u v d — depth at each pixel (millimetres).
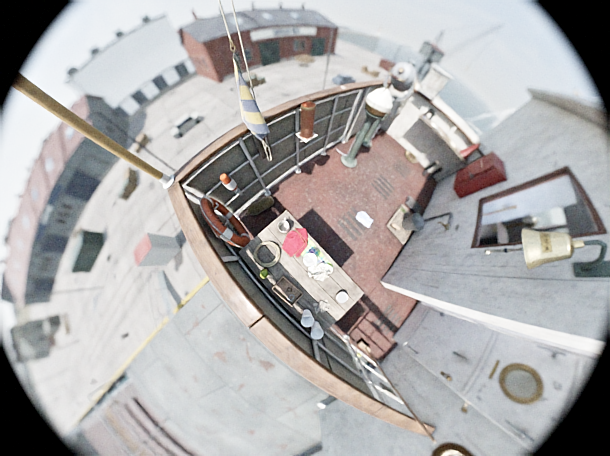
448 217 1234
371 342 1381
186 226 561
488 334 442
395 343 1367
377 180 1980
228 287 509
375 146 2185
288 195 1829
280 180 1882
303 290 835
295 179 1896
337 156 2048
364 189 1920
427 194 2006
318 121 1247
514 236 1633
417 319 1308
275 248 866
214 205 935
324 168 1970
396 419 302
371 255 1684
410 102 1519
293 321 787
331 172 1958
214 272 520
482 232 1927
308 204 1811
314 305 809
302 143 1471
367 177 1980
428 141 1779
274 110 793
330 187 1892
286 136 1154
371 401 367
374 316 1480
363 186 1932
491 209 831
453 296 605
